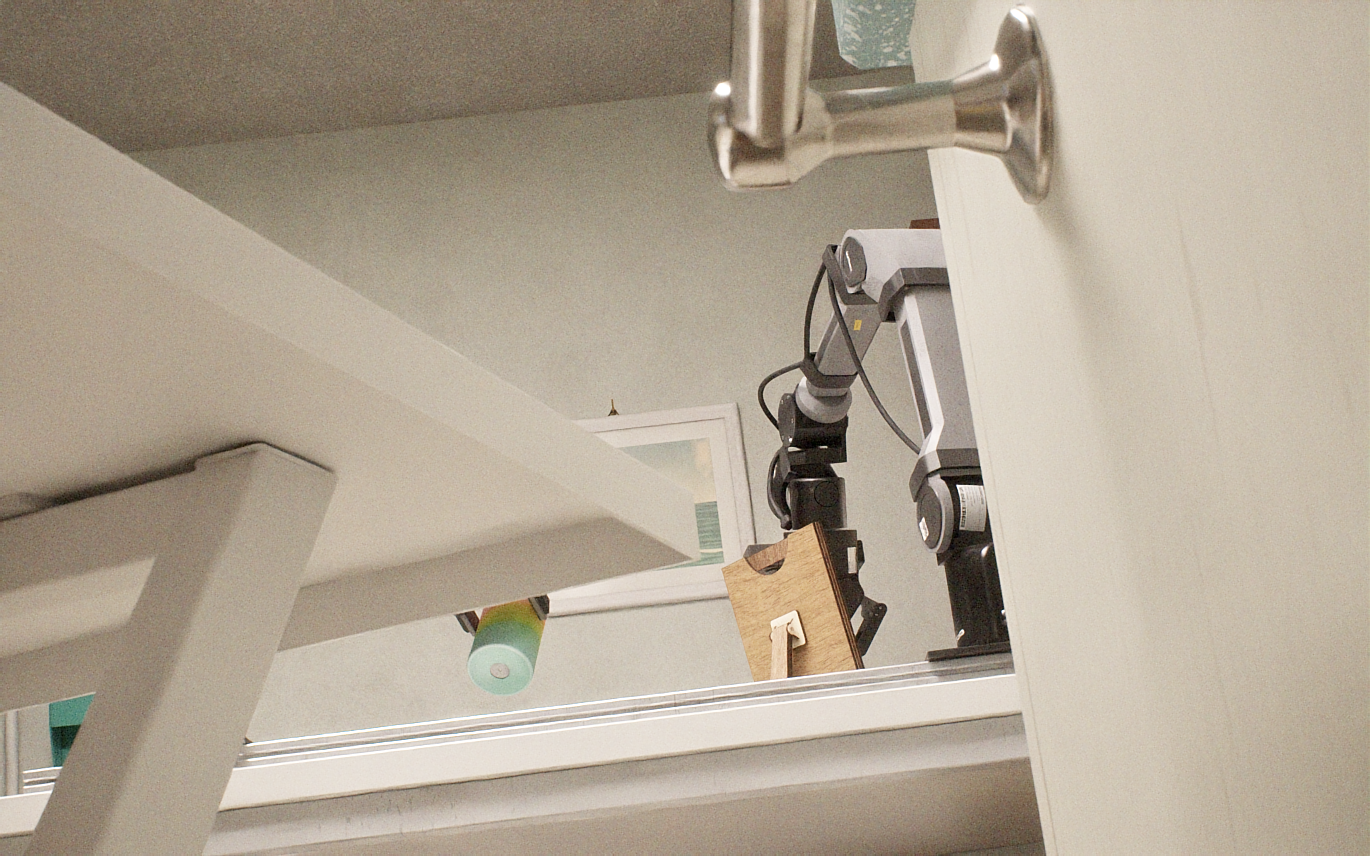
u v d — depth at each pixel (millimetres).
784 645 1899
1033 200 492
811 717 1606
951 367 1761
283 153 4013
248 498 488
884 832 2227
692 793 1601
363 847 1886
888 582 3729
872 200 3972
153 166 4007
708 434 3811
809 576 1888
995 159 544
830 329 1994
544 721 1629
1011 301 544
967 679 1623
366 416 495
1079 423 479
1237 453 358
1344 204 293
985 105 483
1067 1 445
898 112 485
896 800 1999
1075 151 453
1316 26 297
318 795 1602
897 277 1799
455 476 547
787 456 2139
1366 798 312
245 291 386
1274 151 321
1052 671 544
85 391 459
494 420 476
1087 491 479
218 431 493
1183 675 411
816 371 2032
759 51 437
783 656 1896
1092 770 508
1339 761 322
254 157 4011
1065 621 520
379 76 3846
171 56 3692
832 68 4021
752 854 2278
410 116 4008
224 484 494
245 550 482
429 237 3954
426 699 3667
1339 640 316
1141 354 416
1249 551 357
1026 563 564
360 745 1628
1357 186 288
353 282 3925
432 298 3914
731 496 3774
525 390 3853
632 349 3877
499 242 3950
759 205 3970
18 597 524
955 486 1699
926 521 1716
